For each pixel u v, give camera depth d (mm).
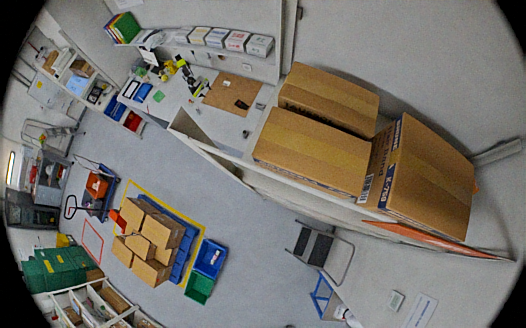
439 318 311
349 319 1042
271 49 1120
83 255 1827
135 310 1710
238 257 2124
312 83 440
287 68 622
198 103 1655
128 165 2446
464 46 202
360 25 351
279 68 599
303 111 450
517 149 207
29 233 1031
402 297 592
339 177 380
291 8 374
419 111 504
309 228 1963
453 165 359
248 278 2050
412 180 354
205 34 1082
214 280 1980
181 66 1232
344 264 1457
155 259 1812
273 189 555
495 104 231
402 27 288
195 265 1922
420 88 419
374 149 540
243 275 2061
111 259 2034
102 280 1852
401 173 359
